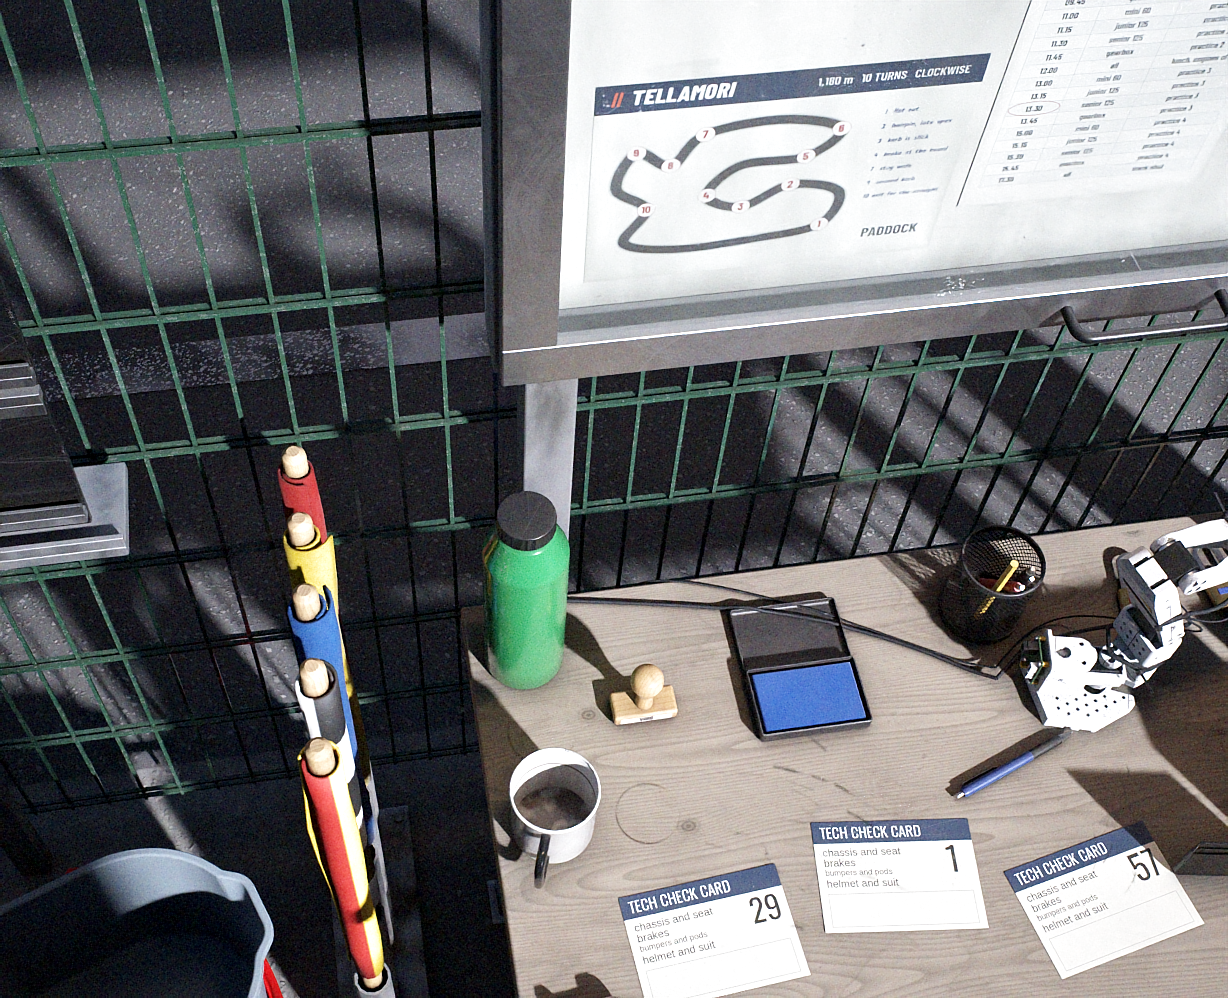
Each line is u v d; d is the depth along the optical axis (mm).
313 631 1396
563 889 1420
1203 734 1535
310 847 2243
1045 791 1494
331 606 1392
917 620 1593
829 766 1499
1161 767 1513
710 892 1424
